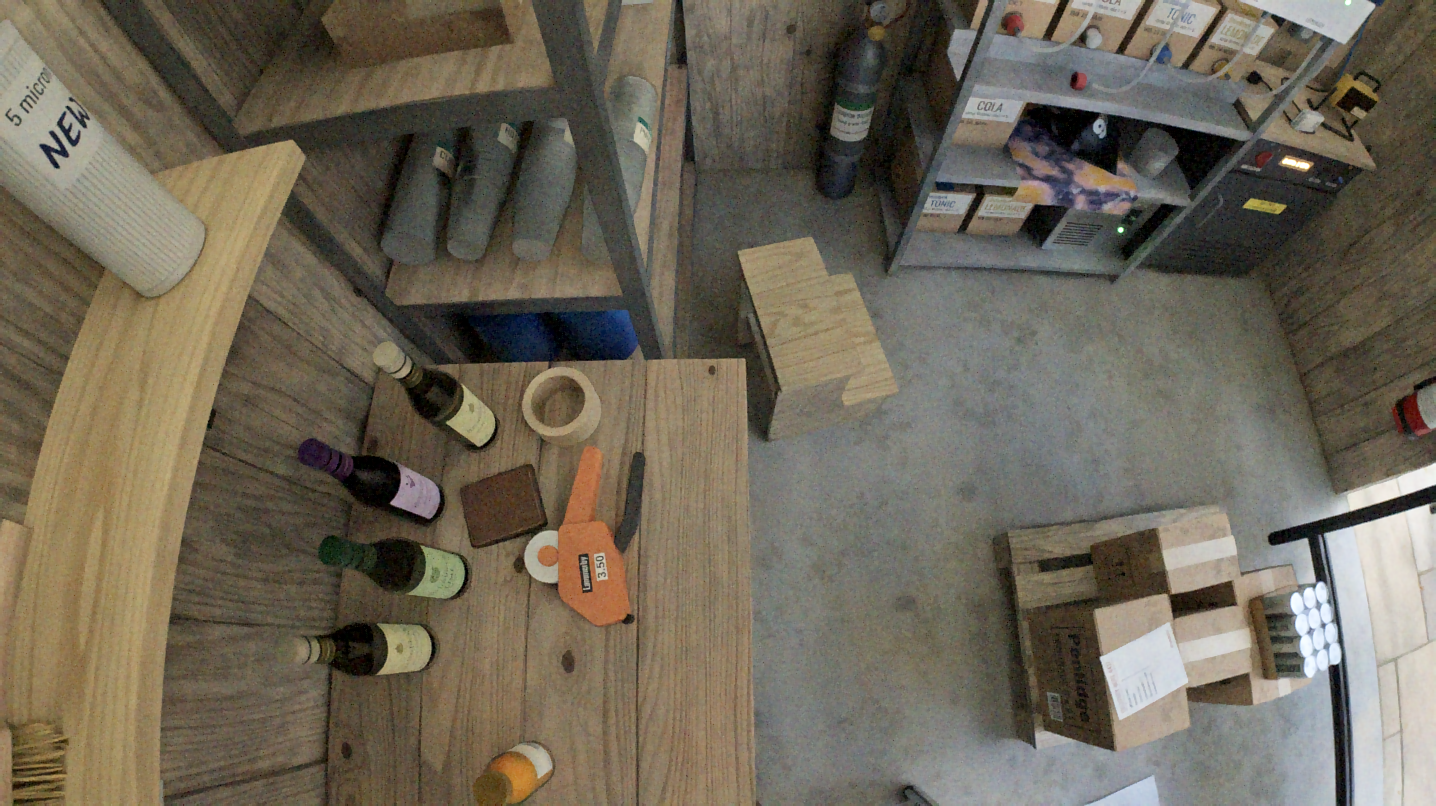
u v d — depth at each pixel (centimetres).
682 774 63.6
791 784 135.1
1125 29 113.0
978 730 140.4
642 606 71.3
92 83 30.2
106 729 22.4
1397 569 154.5
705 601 71.7
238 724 48.4
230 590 51.1
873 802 133.4
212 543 49.2
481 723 64.8
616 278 84.7
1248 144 123.7
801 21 150.7
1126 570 130.7
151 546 27.3
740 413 81.4
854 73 152.3
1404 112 120.2
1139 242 189.7
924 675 146.1
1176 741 136.9
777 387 132.4
